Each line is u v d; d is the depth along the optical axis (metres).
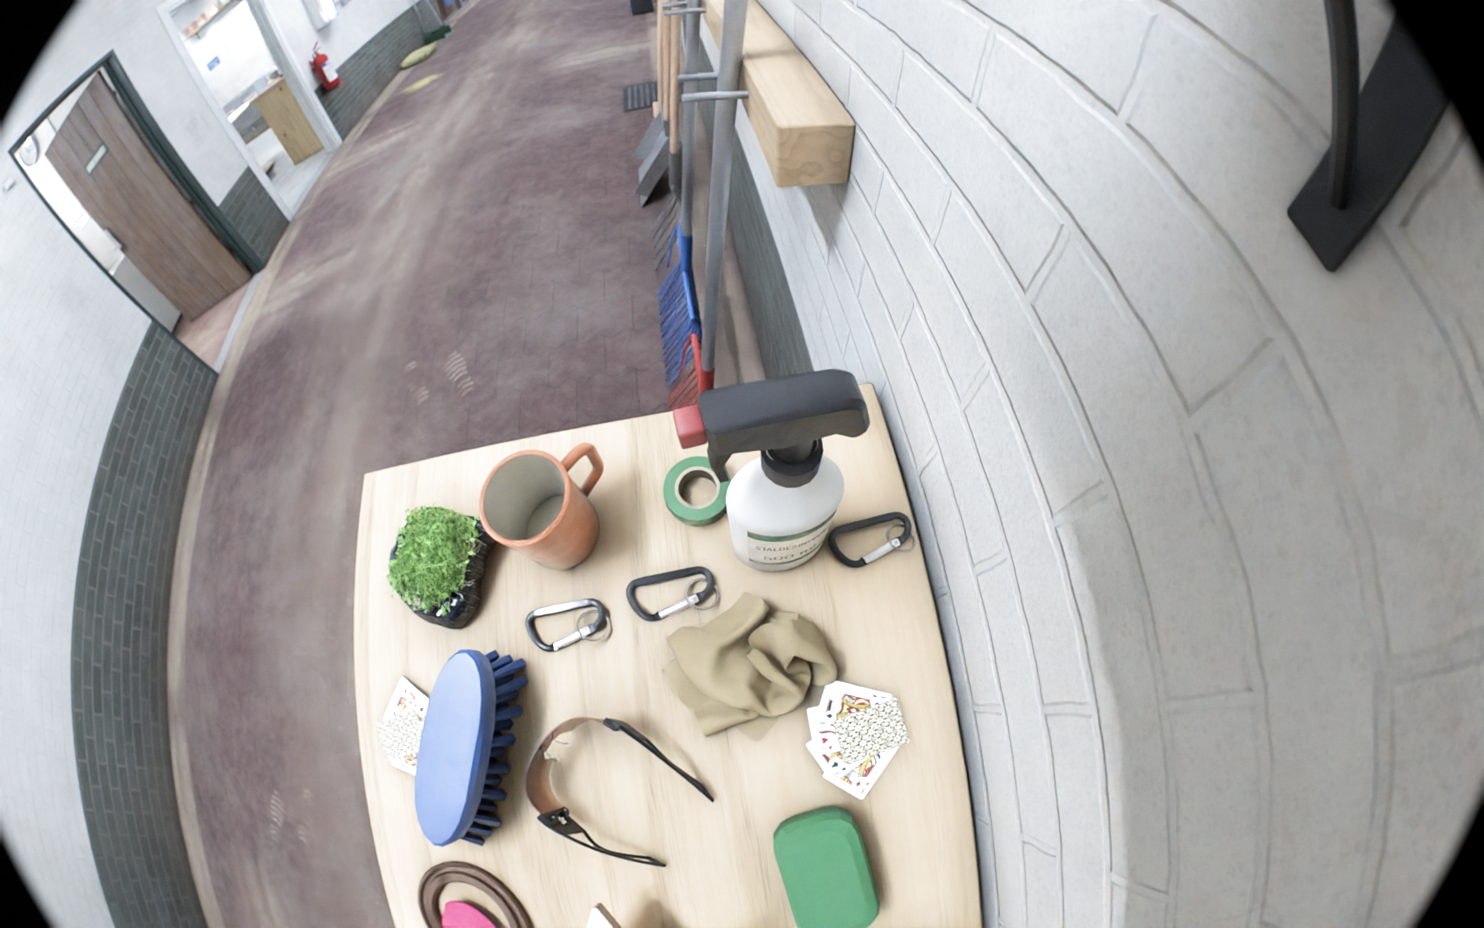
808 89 0.439
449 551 0.421
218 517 1.504
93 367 0.896
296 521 1.477
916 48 0.256
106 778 0.596
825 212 0.593
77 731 0.531
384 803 0.370
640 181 2.011
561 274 1.816
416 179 2.274
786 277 0.947
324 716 1.206
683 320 1.531
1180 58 0.082
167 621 1.304
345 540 1.441
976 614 0.372
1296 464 0.091
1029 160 0.199
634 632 0.439
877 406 0.513
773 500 0.318
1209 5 0.055
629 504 0.484
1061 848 0.229
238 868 0.908
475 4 4.504
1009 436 0.293
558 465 0.396
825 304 0.698
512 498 0.437
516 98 2.575
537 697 0.417
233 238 1.858
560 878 0.350
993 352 0.293
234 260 1.958
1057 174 0.182
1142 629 0.180
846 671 0.418
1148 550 0.176
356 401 1.661
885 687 0.410
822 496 0.327
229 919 0.775
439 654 0.433
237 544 1.450
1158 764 0.157
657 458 0.501
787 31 0.516
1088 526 0.222
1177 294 0.134
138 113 0.717
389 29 3.010
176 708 1.153
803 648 0.374
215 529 1.482
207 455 1.642
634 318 1.704
